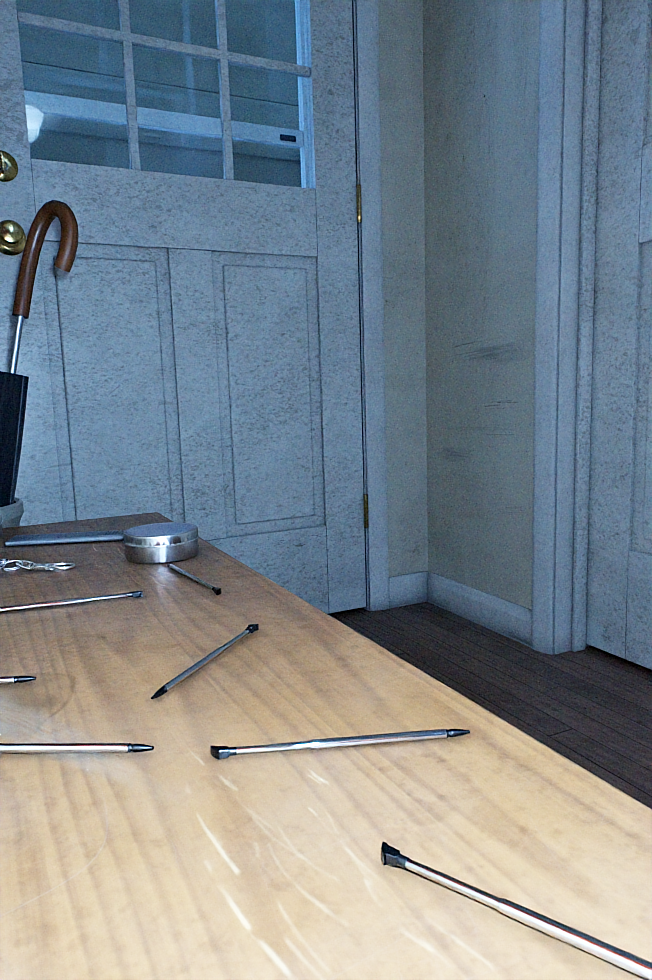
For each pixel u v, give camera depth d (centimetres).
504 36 157.7
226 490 175.7
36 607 50.9
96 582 58.0
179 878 22.4
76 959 19.4
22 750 30.1
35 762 29.8
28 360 151.5
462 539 188.3
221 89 163.8
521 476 165.7
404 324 191.4
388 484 195.1
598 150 148.4
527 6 150.9
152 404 164.5
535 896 21.2
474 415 179.0
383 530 194.2
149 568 62.0
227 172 166.4
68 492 159.3
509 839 23.8
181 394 166.9
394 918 20.5
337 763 29.0
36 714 34.3
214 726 32.5
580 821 24.7
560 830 24.2
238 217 168.0
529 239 156.4
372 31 175.8
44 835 24.9
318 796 26.7
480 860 22.8
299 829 24.7
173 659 40.7
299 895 21.5
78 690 36.9
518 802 25.9
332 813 25.6
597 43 144.8
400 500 197.4
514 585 171.5
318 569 188.5
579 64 144.7
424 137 187.0
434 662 159.0
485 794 26.5
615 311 148.1
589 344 153.5
